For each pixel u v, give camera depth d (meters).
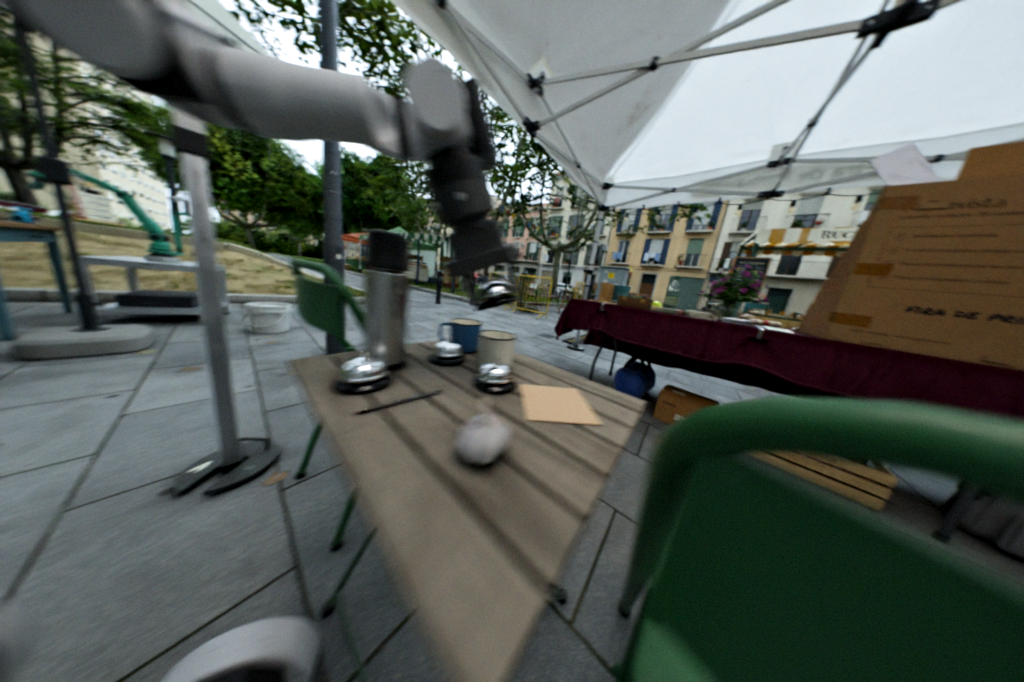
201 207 0.664
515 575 0.161
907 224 0.878
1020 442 0.058
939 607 0.071
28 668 0.408
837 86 1.059
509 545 0.181
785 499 0.094
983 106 1.322
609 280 4.645
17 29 1.162
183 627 0.473
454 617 0.138
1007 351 0.780
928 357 0.856
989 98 1.291
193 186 0.626
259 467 0.812
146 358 1.461
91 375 1.224
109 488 0.707
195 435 0.939
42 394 1.047
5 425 0.869
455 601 0.144
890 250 0.905
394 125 0.314
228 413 0.769
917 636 0.073
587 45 1.369
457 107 0.257
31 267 2.568
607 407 0.419
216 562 0.576
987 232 0.787
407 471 0.232
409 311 4.223
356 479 0.216
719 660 0.112
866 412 0.075
